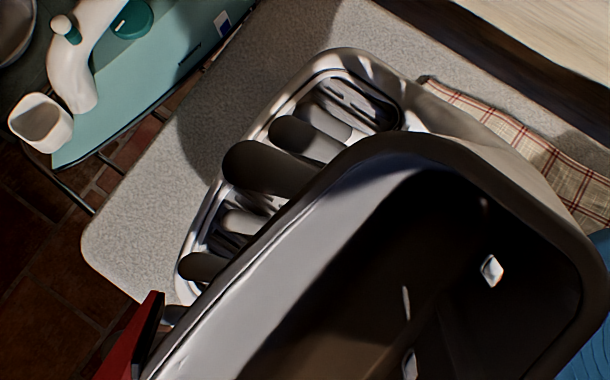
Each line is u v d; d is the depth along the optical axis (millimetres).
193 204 567
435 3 690
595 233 502
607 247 490
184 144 580
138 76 558
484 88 589
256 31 606
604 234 497
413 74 593
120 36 540
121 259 556
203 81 595
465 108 583
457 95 585
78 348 1396
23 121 528
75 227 1460
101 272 559
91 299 1421
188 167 575
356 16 608
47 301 1421
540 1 578
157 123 1516
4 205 1474
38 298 1423
